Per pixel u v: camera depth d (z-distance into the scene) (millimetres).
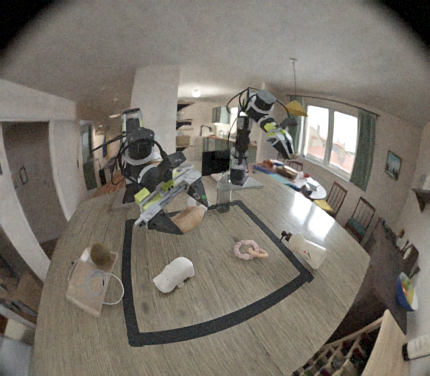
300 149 2247
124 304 238
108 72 507
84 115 1243
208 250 420
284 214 608
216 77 1721
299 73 808
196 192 323
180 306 269
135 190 636
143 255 379
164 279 275
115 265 328
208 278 341
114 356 105
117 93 1452
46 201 849
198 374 127
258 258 401
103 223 476
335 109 1071
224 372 135
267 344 188
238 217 568
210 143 4601
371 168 892
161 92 1296
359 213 1350
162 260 374
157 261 369
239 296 300
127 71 748
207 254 407
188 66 1147
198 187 328
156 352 158
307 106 1588
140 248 399
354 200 1420
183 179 316
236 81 1876
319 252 324
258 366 141
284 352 160
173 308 262
